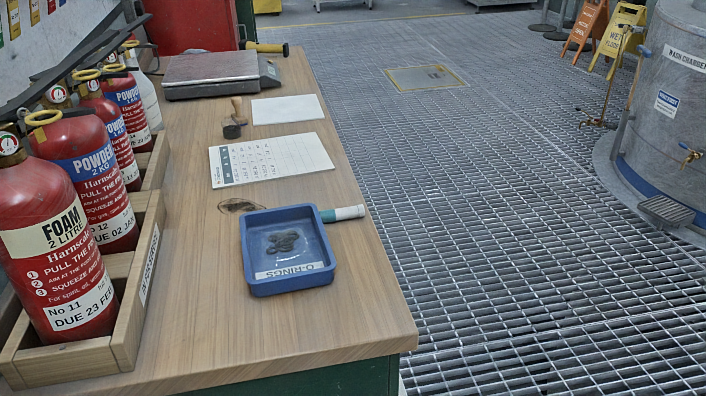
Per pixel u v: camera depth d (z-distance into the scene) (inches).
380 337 29.23
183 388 27.96
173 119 57.46
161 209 39.05
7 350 26.11
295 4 281.85
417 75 174.23
